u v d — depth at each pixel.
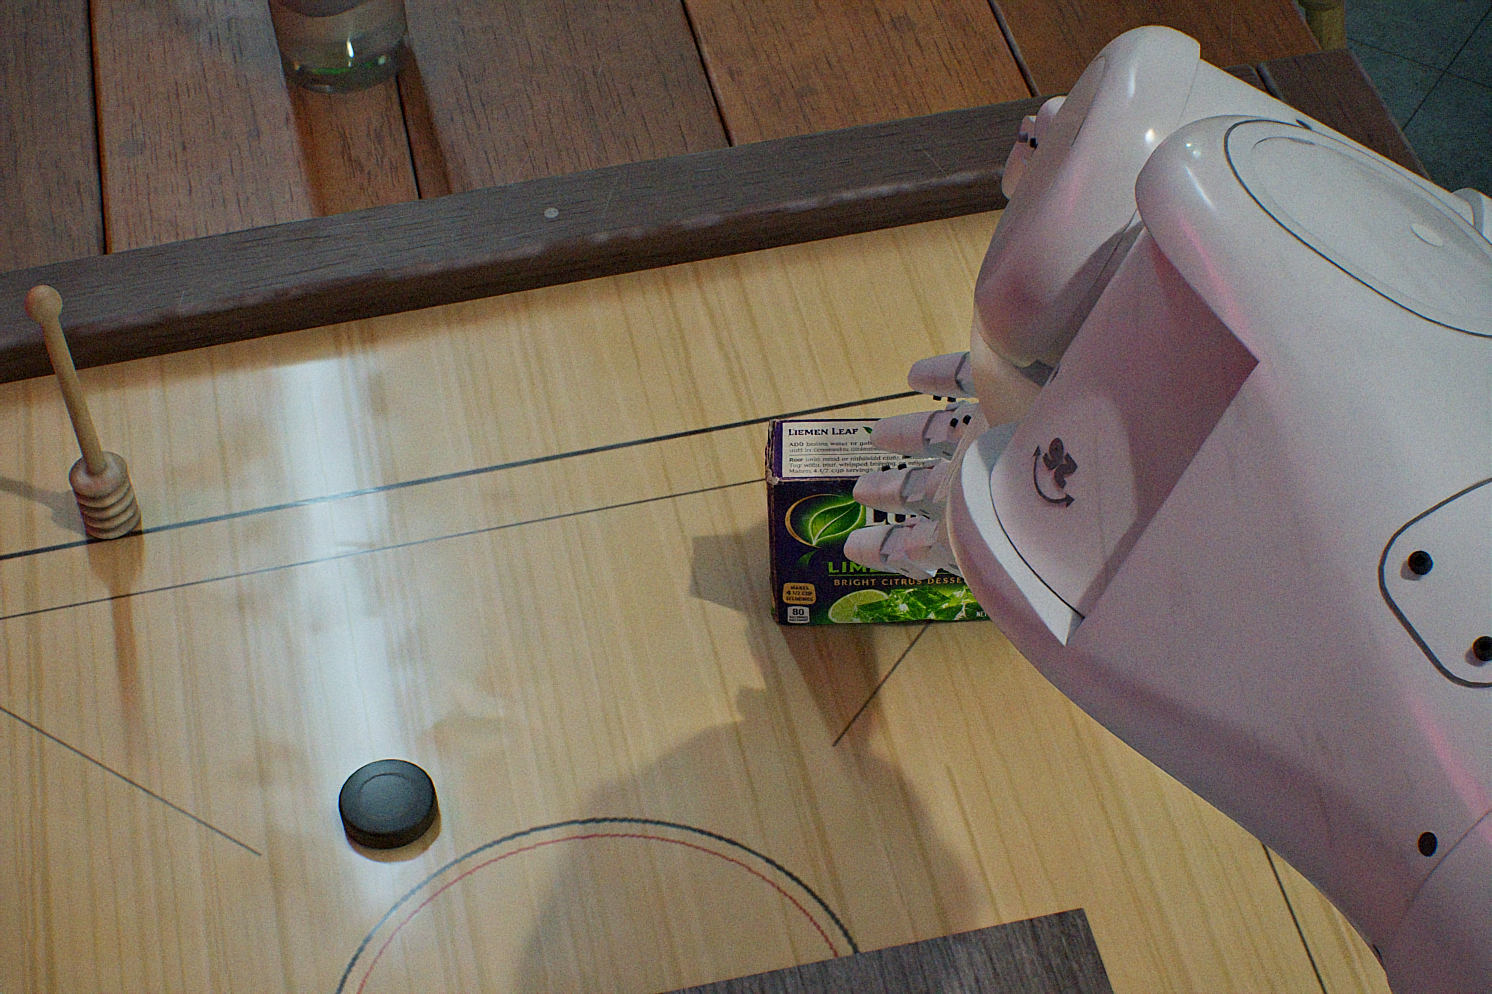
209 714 0.883
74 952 0.822
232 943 0.822
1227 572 0.456
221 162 1.151
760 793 0.853
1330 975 0.799
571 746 0.869
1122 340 0.485
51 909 0.833
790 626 0.899
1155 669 0.469
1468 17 2.388
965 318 0.995
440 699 0.884
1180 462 0.477
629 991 0.806
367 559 0.926
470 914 0.826
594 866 0.837
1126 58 0.540
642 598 0.910
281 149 1.155
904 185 1.018
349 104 1.174
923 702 0.875
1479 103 2.307
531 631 0.902
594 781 0.859
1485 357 0.459
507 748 0.869
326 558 0.927
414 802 0.846
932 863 0.833
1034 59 1.177
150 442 0.969
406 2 1.222
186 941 0.823
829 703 0.877
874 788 0.853
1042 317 0.540
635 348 0.991
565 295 1.012
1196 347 0.470
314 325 1.005
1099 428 0.487
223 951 0.820
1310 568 0.443
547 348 0.993
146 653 0.902
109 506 0.927
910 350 0.985
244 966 0.816
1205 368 0.470
